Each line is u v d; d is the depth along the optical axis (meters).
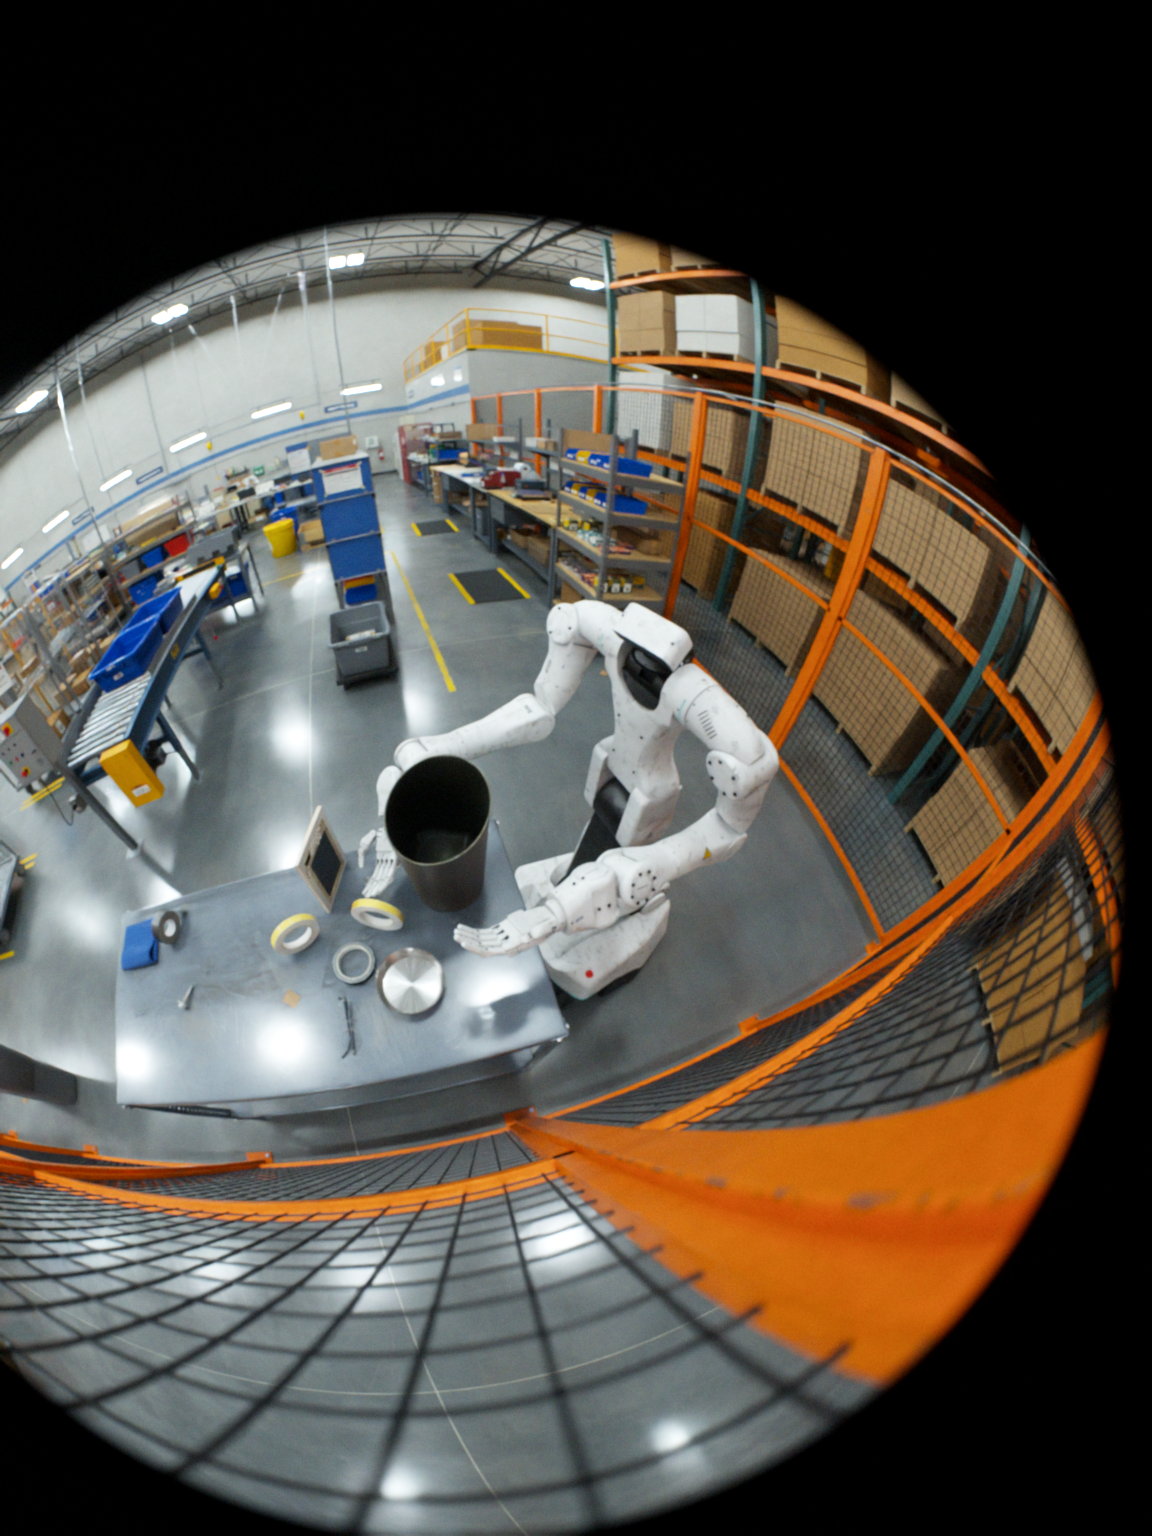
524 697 0.994
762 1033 1.216
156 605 2.495
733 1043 1.478
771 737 2.295
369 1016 0.930
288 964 0.997
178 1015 0.932
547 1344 0.090
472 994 0.946
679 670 0.615
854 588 1.167
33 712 1.241
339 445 2.293
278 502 8.159
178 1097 0.825
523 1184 0.458
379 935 1.026
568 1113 1.379
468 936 0.695
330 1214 0.428
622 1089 1.479
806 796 2.141
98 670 1.940
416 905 1.060
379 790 0.987
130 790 1.937
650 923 1.555
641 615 0.590
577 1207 0.276
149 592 4.836
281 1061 0.880
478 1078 1.440
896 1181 0.053
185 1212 0.420
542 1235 0.230
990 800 0.765
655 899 1.504
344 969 0.987
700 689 0.591
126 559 4.044
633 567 2.344
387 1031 0.912
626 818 0.978
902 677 1.122
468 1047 0.888
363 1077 0.862
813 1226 0.077
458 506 5.248
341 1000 0.947
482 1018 0.918
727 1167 0.161
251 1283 0.172
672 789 0.890
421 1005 0.926
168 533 4.131
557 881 1.430
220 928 1.052
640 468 1.679
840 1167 0.088
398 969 0.969
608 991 1.719
